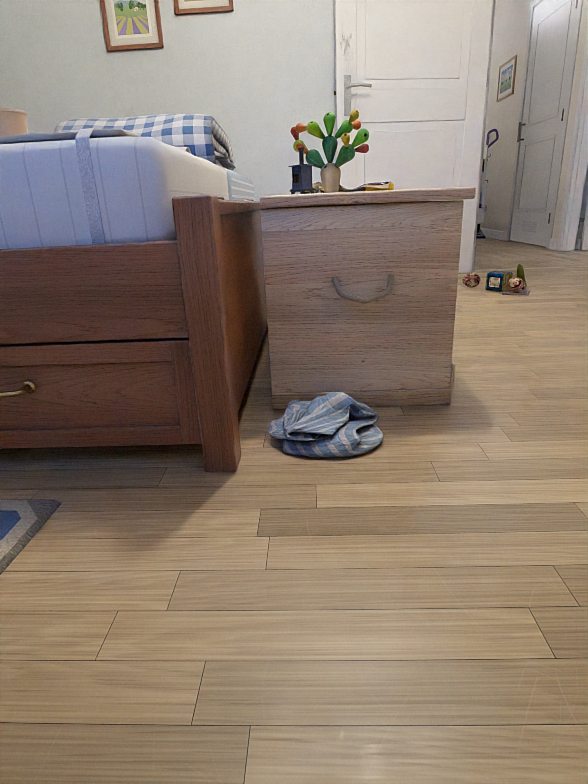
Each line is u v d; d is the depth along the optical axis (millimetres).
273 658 519
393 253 1018
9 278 789
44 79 2808
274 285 1050
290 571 643
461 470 861
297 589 612
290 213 996
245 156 2926
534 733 433
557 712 450
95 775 416
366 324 1075
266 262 1033
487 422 1039
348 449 911
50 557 688
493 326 1798
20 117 904
